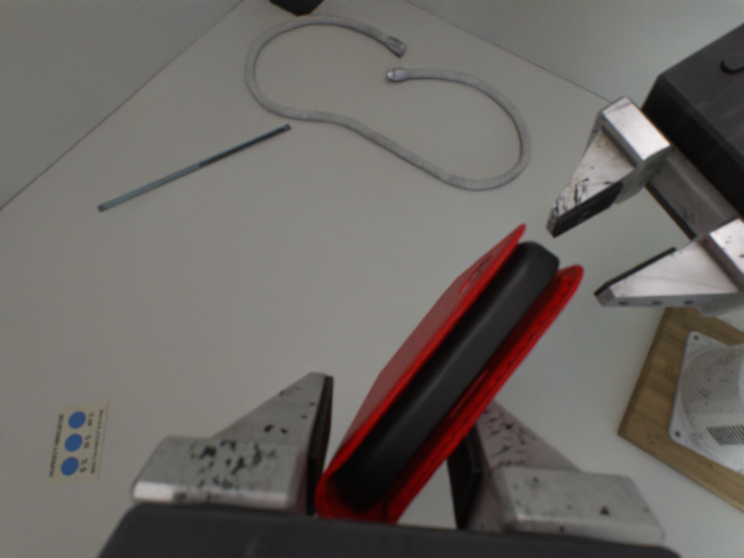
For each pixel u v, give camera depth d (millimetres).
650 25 486
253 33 598
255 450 66
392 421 81
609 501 64
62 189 492
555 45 567
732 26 445
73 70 465
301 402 86
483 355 80
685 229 155
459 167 534
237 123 540
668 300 132
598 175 137
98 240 471
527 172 537
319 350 440
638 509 63
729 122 117
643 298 130
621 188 138
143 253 468
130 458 394
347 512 86
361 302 462
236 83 563
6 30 394
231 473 62
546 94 587
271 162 521
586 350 456
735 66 118
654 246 508
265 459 65
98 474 387
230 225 487
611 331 466
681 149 134
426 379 81
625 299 133
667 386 432
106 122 529
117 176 502
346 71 582
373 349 444
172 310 447
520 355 78
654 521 62
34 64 429
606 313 473
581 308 474
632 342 462
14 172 469
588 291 482
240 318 448
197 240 478
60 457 390
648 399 426
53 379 415
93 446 395
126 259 465
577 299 477
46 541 367
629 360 455
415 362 80
